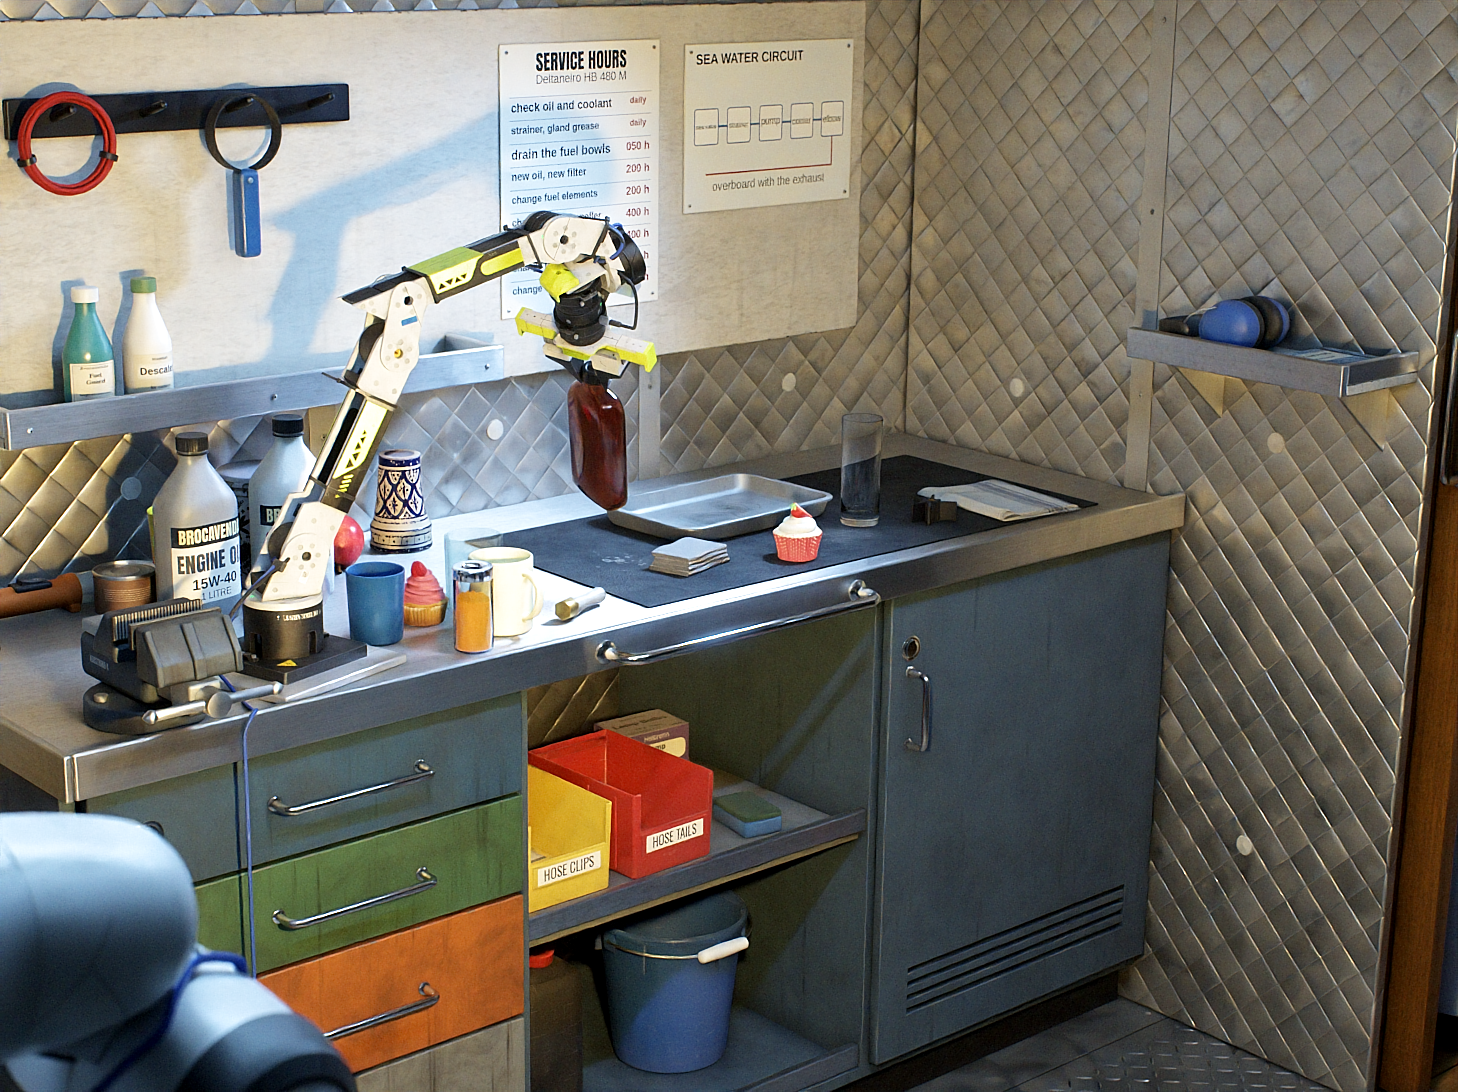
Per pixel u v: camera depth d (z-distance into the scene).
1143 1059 3.827
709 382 3.884
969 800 3.584
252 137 3.224
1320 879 3.683
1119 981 4.036
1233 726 3.761
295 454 3.113
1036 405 3.962
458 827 2.944
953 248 4.044
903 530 3.539
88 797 2.570
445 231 3.462
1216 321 3.467
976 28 3.924
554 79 3.529
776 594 3.192
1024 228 3.917
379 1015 2.878
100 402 3.014
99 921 1.062
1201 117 3.614
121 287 3.144
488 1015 3.042
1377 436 3.450
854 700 3.455
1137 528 3.678
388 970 2.919
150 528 3.092
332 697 2.752
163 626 2.590
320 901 2.830
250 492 3.118
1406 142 3.357
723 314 3.851
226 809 2.715
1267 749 3.718
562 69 3.535
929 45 4.009
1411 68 3.332
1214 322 3.470
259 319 3.290
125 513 3.236
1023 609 3.573
